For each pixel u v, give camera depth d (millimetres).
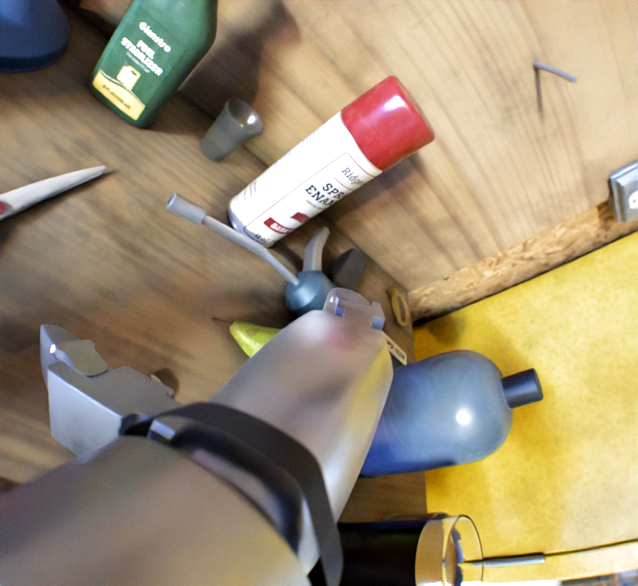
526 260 576
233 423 60
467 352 266
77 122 232
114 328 205
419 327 723
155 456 50
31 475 132
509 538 394
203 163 336
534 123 348
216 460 60
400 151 256
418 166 414
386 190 447
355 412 78
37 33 191
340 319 116
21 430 138
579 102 317
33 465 135
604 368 425
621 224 485
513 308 590
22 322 159
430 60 309
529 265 585
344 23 287
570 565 318
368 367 90
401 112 232
